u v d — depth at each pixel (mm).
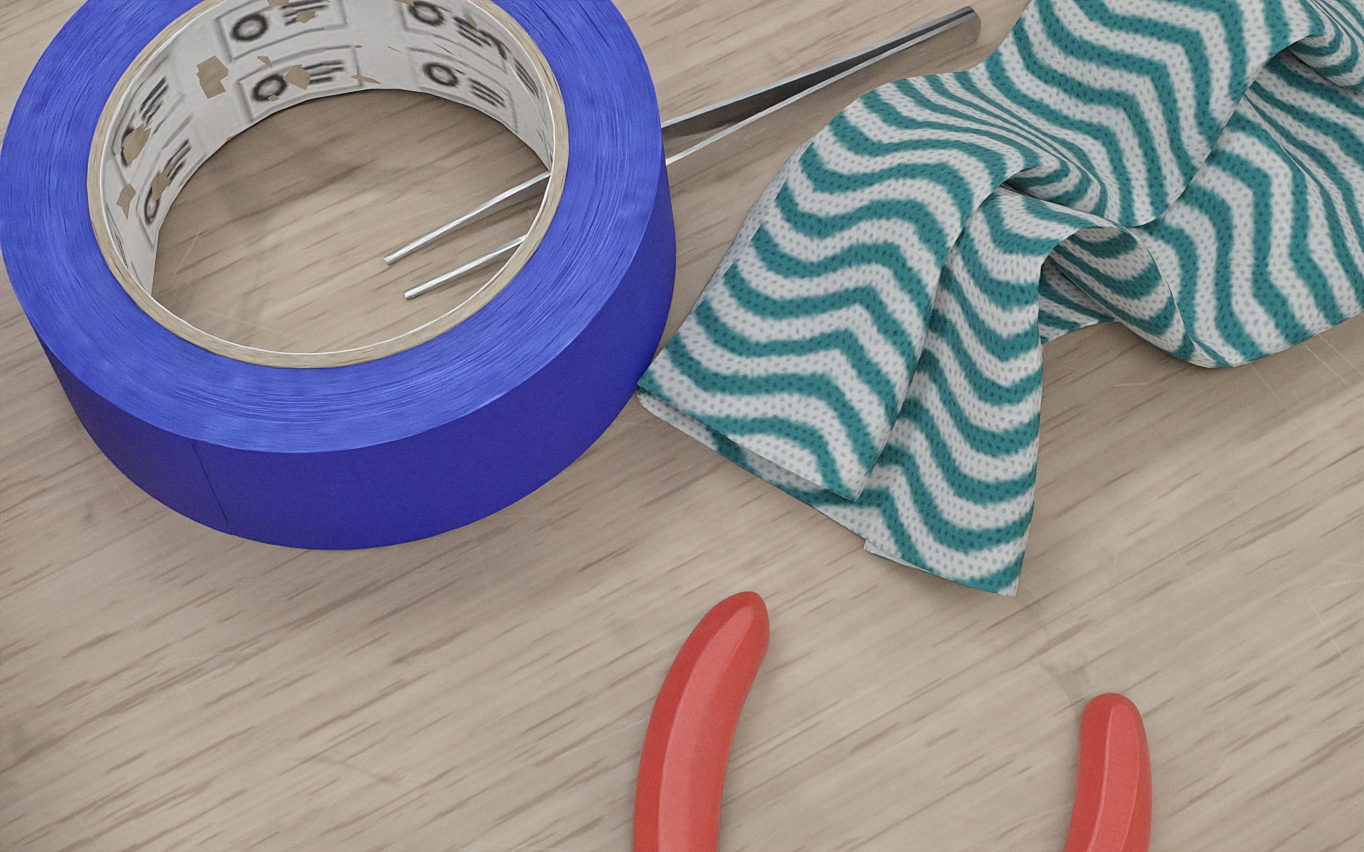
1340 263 530
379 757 504
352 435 493
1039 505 527
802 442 519
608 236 507
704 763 493
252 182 564
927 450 519
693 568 522
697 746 493
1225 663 511
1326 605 517
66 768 504
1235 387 539
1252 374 540
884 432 518
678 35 580
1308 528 524
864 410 516
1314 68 554
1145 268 511
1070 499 528
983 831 496
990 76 565
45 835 498
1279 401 537
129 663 514
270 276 553
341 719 508
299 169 566
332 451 491
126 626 517
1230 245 535
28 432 537
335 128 570
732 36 580
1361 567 520
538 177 557
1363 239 538
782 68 576
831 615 517
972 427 510
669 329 547
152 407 498
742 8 584
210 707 509
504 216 560
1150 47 544
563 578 521
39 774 504
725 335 532
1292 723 505
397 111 572
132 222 541
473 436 500
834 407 519
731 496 529
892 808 499
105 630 517
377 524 515
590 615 517
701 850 485
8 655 515
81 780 503
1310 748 503
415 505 512
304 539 520
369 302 550
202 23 537
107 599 520
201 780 503
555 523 527
